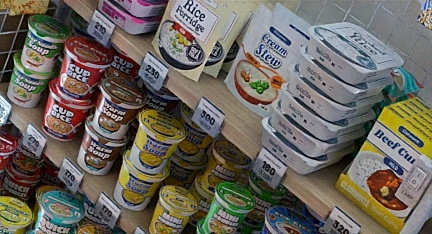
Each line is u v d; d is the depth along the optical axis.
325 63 1.542
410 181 1.329
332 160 1.655
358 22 1.960
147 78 1.738
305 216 1.707
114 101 1.796
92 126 1.863
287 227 1.652
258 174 1.626
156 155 1.788
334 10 1.988
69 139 1.953
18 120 1.953
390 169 1.561
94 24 1.796
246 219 1.808
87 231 1.894
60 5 2.056
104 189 1.865
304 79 1.566
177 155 1.905
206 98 1.667
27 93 1.968
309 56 1.556
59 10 2.139
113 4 1.773
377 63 1.555
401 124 1.537
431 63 1.878
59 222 1.882
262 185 1.780
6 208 2.019
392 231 1.568
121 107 1.814
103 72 1.891
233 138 1.652
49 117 1.924
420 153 1.525
